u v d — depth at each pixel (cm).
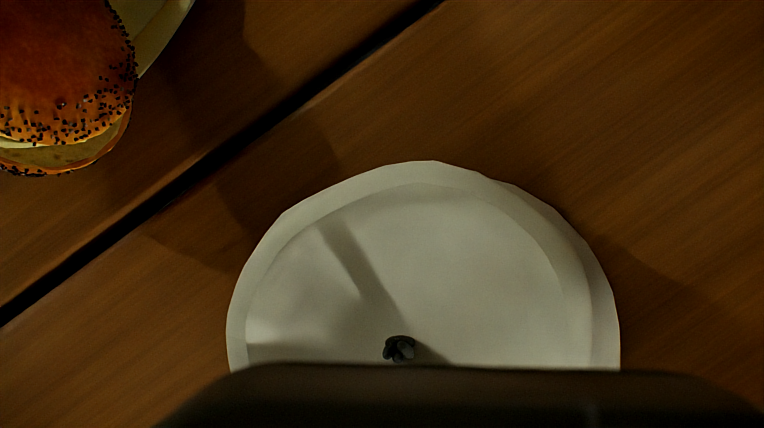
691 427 8.3
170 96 36.4
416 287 28.1
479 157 34.7
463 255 27.4
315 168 35.5
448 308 27.8
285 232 28.3
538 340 26.9
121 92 33.6
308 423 8.3
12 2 32.8
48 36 32.9
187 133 36.3
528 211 27.2
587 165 34.1
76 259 37.3
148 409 36.2
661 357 33.6
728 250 33.4
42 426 36.8
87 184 36.8
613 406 8.4
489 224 27.1
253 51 36.0
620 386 9.7
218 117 36.1
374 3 35.4
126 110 35.0
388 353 27.3
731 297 33.3
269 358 28.6
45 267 37.0
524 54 34.5
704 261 33.5
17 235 37.2
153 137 36.5
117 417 36.4
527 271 26.9
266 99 35.9
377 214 27.8
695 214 33.5
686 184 33.6
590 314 27.0
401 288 28.2
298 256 28.2
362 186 28.1
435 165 27.7
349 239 28.1
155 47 35.3
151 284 36.3
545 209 33.2
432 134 34.9
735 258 33.3
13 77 32.3
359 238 28.0
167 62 36.4
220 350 35.9
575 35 34.3
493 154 34.6
